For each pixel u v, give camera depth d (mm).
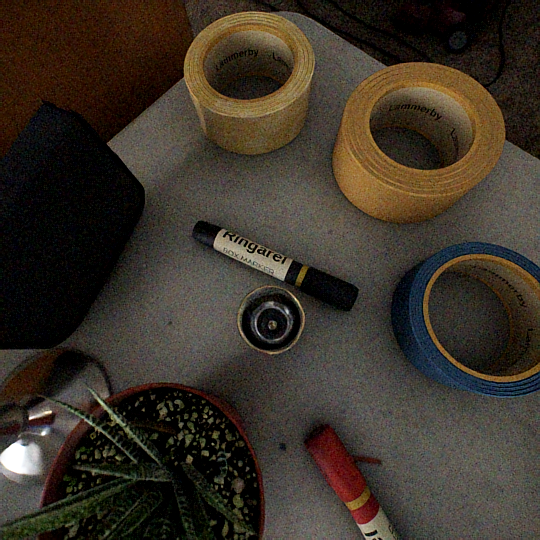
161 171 280
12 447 208
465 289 238
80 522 148
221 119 242
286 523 204
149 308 247
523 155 265
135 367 235
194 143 286
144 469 122
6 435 180
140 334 242
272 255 234
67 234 191
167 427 149
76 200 187
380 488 206
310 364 229
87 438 157
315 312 239
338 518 203
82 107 319
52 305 201
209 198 270
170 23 332
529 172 260
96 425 136
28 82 271
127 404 161
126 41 309
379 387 222
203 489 122
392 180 213
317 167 273
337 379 225
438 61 1203
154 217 268
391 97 243
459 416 215
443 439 212
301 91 237
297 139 281
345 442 214
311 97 293
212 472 150
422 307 201
